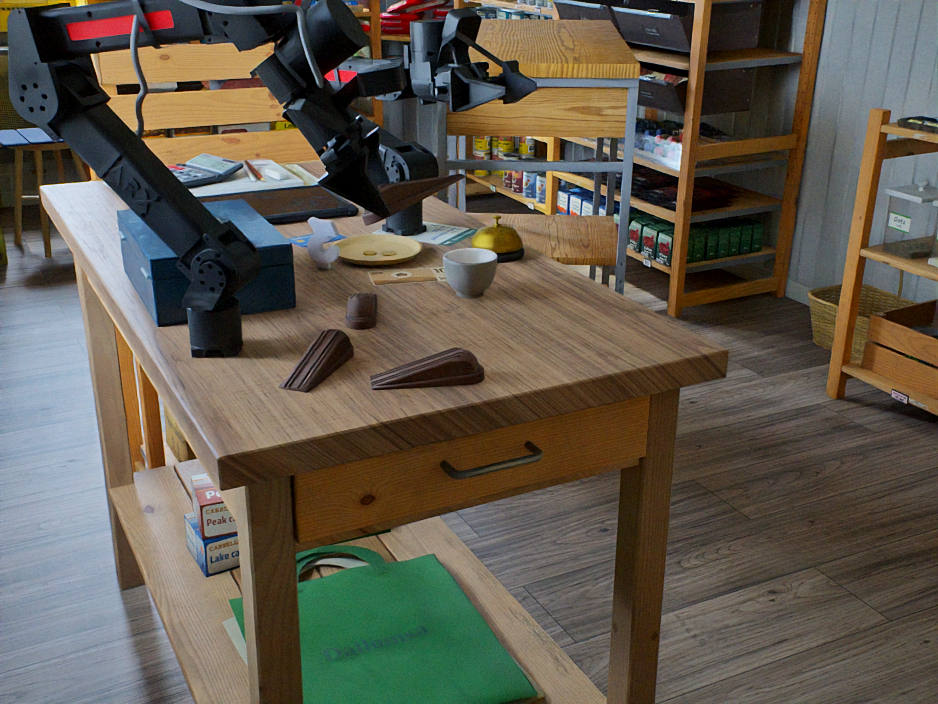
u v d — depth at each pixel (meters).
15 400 3.174
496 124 2.786
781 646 2.154
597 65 2.683
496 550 2.451
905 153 3.005
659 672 2.075
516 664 1.686
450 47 1.618
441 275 1.580
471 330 1.378
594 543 2.482
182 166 2.066
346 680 1.632
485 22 3.556
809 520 2.588
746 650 2.140
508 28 3.397
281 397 1.188
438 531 2.069
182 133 2.158
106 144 1.219
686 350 1.321
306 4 1.115
